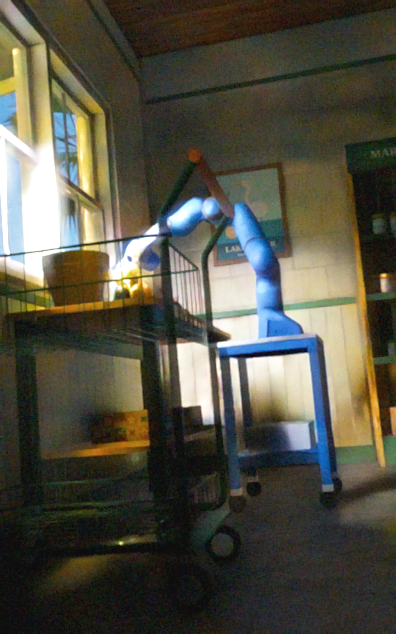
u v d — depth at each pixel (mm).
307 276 4212
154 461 2056
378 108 4225
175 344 1455
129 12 4066
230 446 2634
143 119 4553
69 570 1903
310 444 2626
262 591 1535
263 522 2367
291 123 4334
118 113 4009
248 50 4437
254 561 1819
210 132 4443
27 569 1939
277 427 2660
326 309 4156
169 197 1487
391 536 1985
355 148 3897
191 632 1304
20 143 2765
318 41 4343
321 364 2955
